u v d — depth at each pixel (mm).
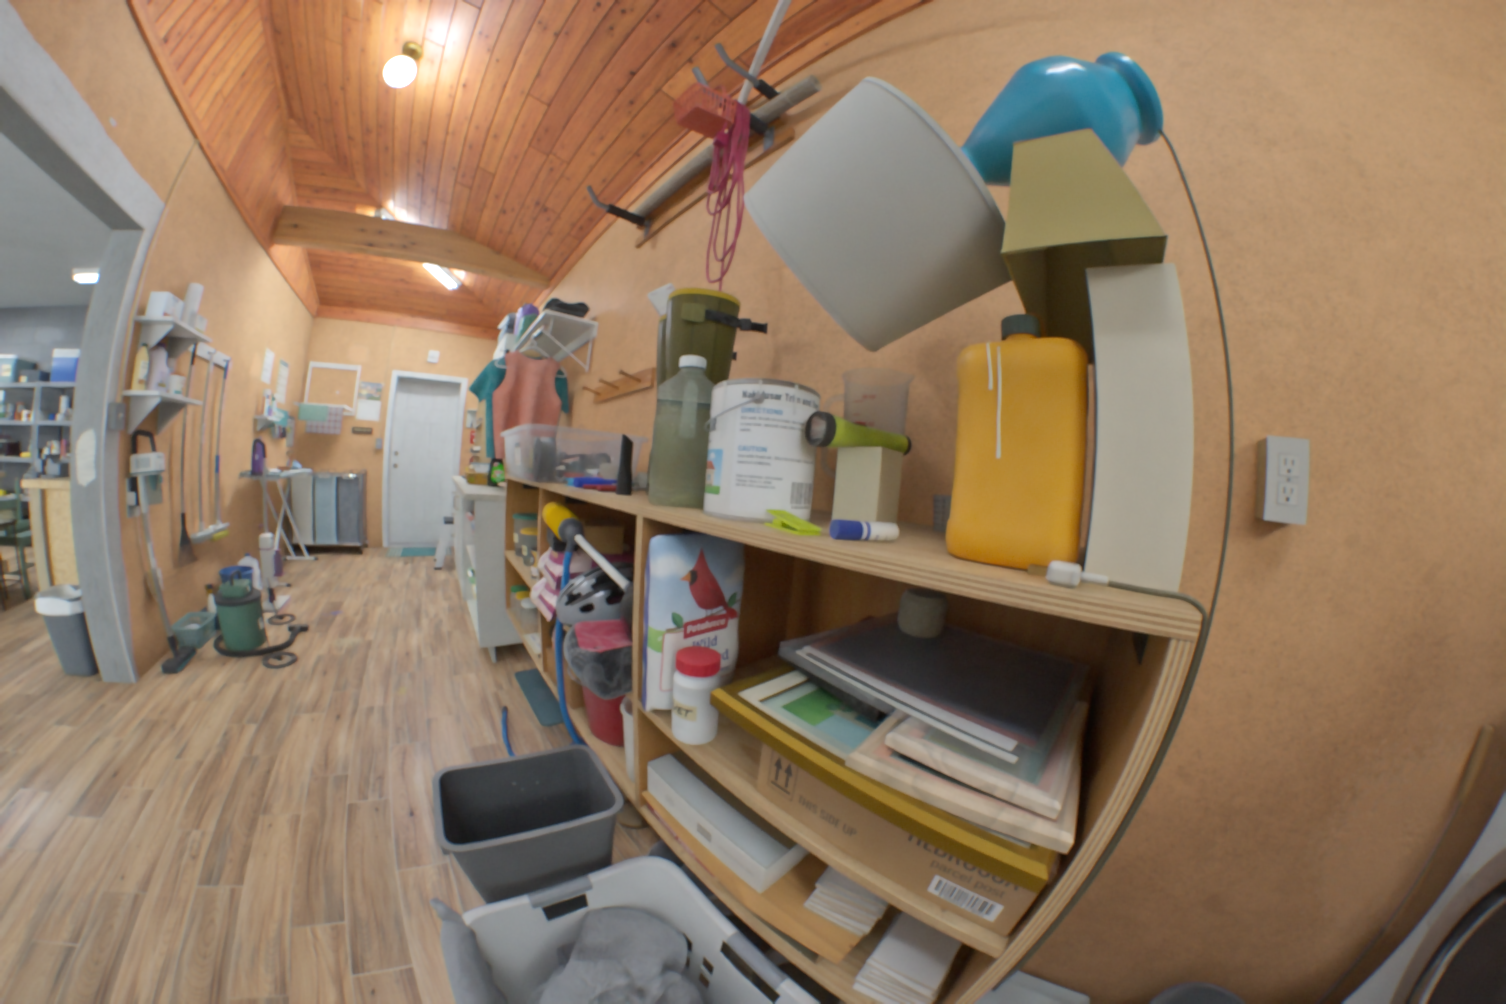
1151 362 204
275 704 863
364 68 766
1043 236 232
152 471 600
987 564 322
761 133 985
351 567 2661
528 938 411
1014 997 325
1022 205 252
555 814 739
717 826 545
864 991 293
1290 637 223
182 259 574
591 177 1774
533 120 1347
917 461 731
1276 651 238
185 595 903
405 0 501
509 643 1832
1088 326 408
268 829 409
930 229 324
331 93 827
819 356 910
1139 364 212
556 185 1850
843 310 422
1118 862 342
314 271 2213
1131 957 230
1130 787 162
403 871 541
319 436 2906
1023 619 563
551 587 1079
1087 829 184
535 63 1004
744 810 590
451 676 1550
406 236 2086
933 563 316
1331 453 184
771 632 921
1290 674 211
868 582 798
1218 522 336
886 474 527
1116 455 231
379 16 522
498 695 1503
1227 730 274
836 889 432
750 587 856
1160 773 342
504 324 3053
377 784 783
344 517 2938
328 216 1604
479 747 1137
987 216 296
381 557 3139
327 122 1015
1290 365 226
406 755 963
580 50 960
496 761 676
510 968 360
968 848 213
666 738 736
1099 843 165
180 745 394
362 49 653
